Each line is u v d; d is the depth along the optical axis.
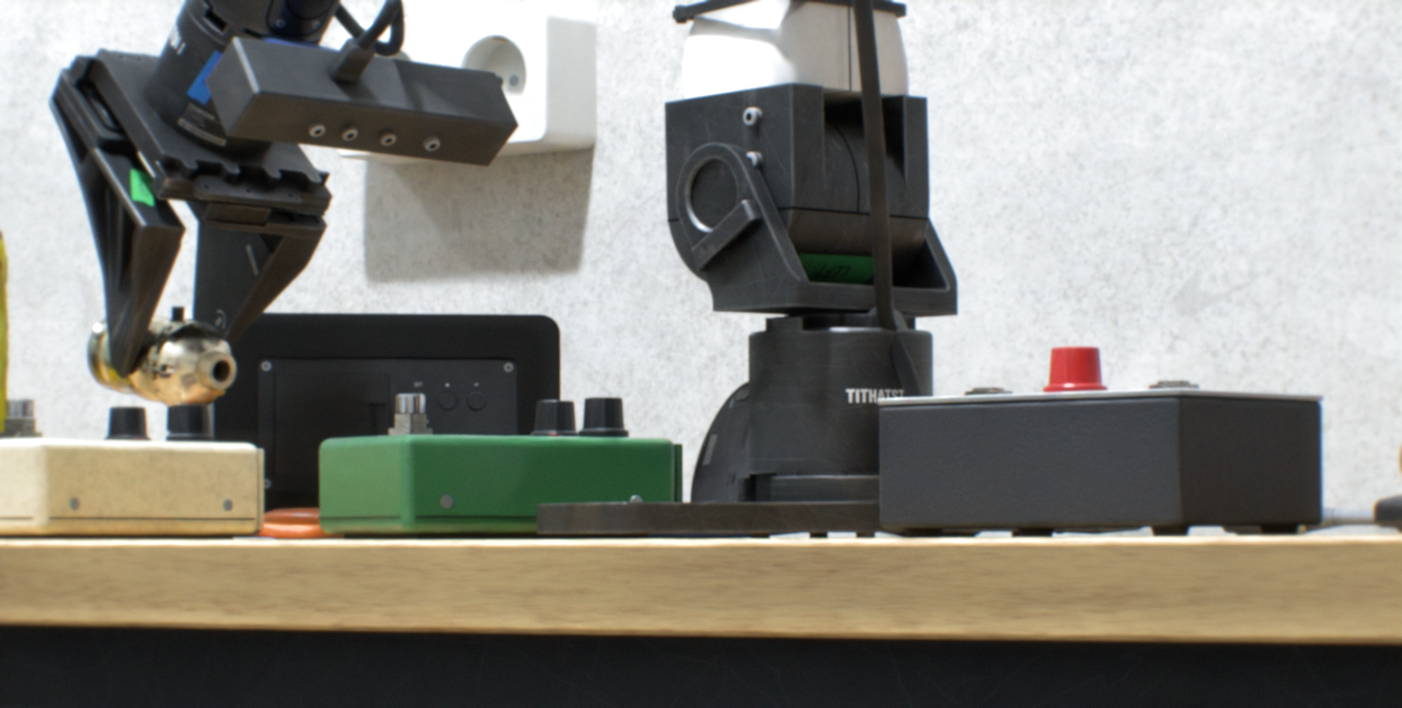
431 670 1.181
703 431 1.805
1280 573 0.969
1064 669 1.053
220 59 1.461
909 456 1.149
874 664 1.089
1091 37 1.694
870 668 1.089
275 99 1.447
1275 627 0.969
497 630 1.113
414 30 1.866
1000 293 1.716
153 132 1.547
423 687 1.182
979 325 1.721
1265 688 1.018
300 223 1.577
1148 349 1.672
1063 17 1.702
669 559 1.078
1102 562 0.999
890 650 1.086
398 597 1.134
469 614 1.118
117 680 1.256
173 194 1.539
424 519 1.312
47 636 1.275
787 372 1.285
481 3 1.892
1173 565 0.987
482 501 1.324
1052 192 1.702
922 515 1.145
